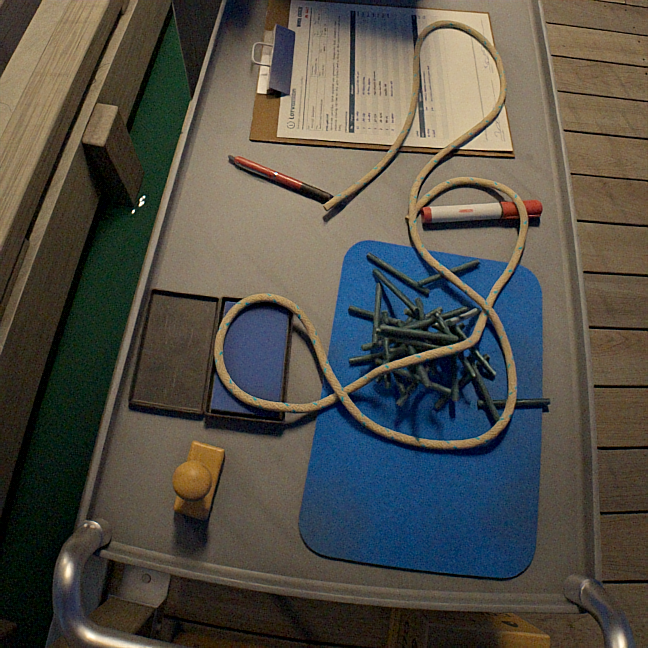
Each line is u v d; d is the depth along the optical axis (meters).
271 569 0.393
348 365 0.507
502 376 0.499
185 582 0.929
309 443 0.464
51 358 1.562
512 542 0.403
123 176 1.790
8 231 1.266
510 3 0.822
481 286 0.557
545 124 0.690
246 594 0.920
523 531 0.408
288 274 0.566
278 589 0.368
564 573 0.385
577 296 0.539
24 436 1.388
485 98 0.708
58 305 1.522
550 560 0.393
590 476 0.426
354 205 0.617
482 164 0.653
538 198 0.626
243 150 0.657
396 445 0.460
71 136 1.598
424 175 0.635
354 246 0.583
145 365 0.499
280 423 0.462
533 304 0.545
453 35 0.773
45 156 1.428
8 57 0.343
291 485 0.440
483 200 0.624
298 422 0.476
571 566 0.388
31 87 1.523
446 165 0.652
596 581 0.360
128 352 0.493
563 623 0.873
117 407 0.470
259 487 0.438
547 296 0.554
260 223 0.601
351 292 0.552
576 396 0.487
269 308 0.530
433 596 0.377
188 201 0.614
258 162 0.648
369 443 0.461
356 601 0.363
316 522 0.417
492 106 0.700
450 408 0.481
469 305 0.545
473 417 0.476
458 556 0.397
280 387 0.484
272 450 0.459
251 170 0.632
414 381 0.475
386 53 0.749
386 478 0.442
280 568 0.394
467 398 0.487
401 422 0.474
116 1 1.804
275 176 0.627
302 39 0.761
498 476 0.441
